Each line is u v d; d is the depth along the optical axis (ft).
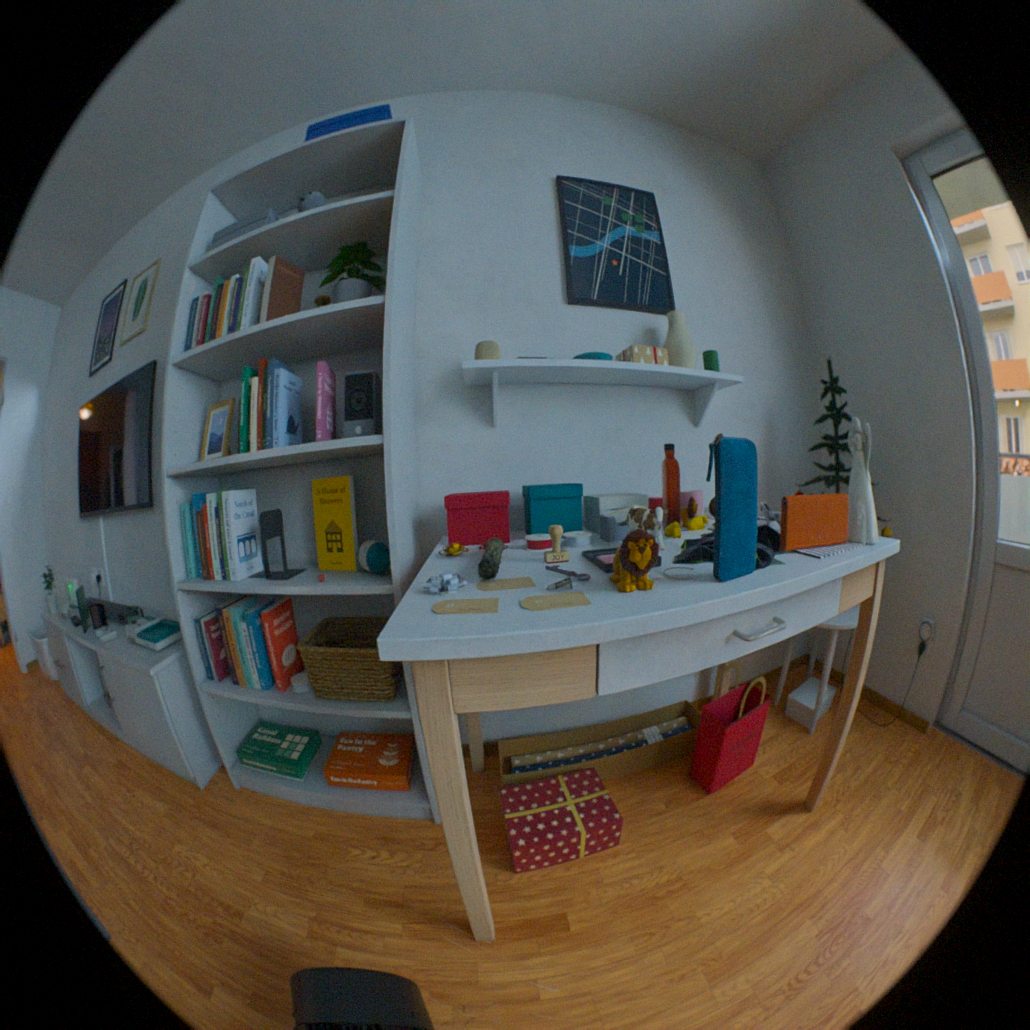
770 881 1.386
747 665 4.105
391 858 2.162
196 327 2.196
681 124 3.391
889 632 2.632
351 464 3.224
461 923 1.613
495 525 2.877
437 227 3.236
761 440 3.875
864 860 0.944
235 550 2.431
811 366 3.945
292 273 2.403
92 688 1.922
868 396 2.970
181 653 2.421
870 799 1.473
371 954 1.186
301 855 1.907
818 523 1.725
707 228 3.600
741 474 1.469
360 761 2.833
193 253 1.977
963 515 1.496
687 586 1.511
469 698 1.334
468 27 1.949
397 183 2.201
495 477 3.513
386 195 2.219
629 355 3.148
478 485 3.499
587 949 1.351
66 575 2.499
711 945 1.086
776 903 1.158
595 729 3.665
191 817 1.651
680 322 3.238
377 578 2.644
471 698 1.335
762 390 3.836
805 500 1.733
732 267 3.678
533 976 1.168
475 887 1.400
